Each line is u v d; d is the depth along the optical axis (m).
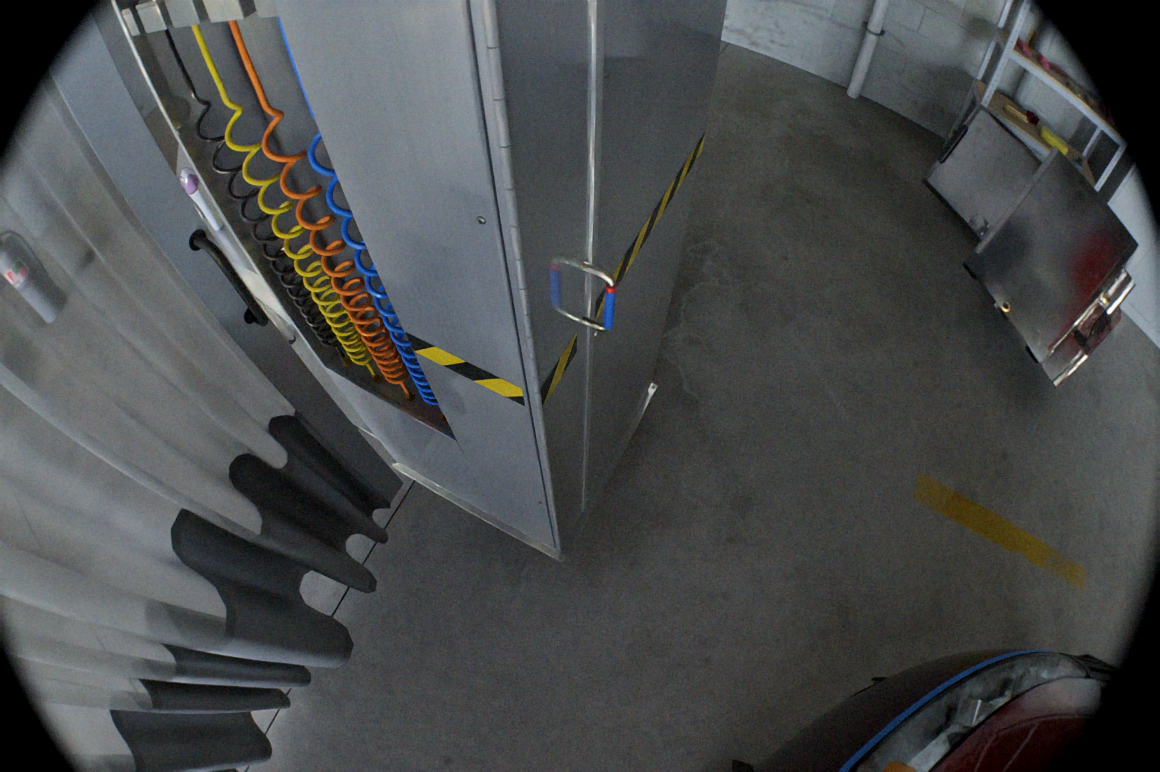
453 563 1.590
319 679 1.422
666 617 1.511
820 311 1.955
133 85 2.676
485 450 1.027
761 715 1.364
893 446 1.714
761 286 2.004
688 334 1.913
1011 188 1.804
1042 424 1.723
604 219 0.625
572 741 1.357
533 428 0.804
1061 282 1.397
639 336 1.190
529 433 0.820
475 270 0.510
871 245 2.110
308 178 0.801
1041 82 1.748
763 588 1.534
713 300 1.975
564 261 0.568
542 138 0.397
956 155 2.017
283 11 0.304
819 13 2.363
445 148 0.380
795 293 1.990
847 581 1.525
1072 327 1.380
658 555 1.592
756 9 2.564
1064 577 1.430
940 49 2.074
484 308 0.565
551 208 0.476
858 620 1.468
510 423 0.825
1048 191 1.367
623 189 0.638
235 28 0.382
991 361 1.857
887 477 1.666
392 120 0.376
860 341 1.897
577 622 1.512
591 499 1.664
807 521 1.617
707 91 0.798
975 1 1.659
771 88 2.630
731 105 2.530
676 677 1.432
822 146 2.403
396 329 0.790
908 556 1.544
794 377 1.835
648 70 0.524
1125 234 1.096
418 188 0.440
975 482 1.637
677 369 1.855
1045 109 1.862
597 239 0.622
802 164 2.329
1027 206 1.466
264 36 0.530
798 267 2.046
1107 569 1.404
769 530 1.611
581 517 1.641
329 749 1.322
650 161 0.687
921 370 1.842
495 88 0.304
